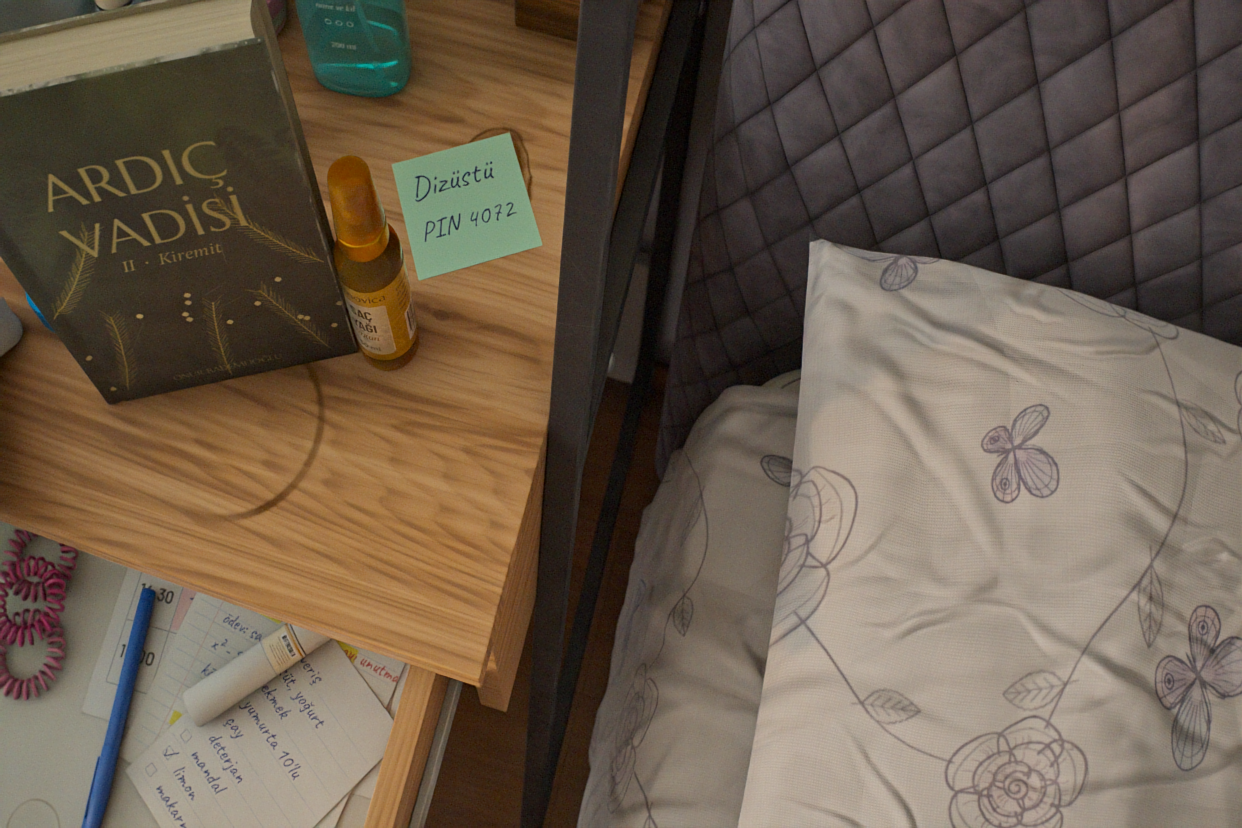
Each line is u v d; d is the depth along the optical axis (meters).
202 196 0.452
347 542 0.549
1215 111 0.546
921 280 0.629
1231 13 0.496
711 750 0.673
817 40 0.602
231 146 0.432
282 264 0.506
